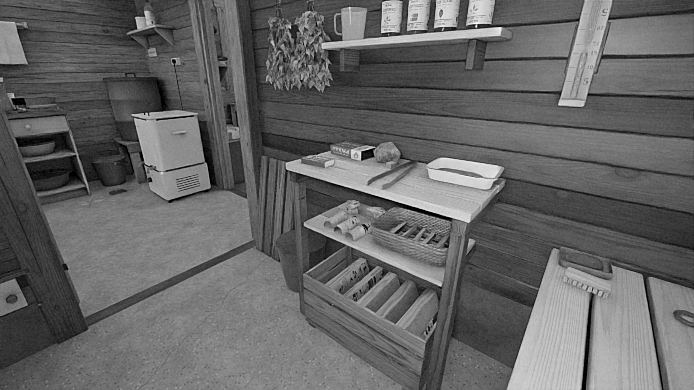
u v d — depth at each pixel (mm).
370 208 1238
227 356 1222
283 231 1770
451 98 1029
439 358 955
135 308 1473
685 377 528
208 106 2723
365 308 1102
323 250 1553
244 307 1483
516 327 1107
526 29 839
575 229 897
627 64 727
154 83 3149
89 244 2035
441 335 923
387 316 1123
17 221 1079
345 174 1025
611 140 787
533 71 856
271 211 1825
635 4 689
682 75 673
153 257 1891
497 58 907
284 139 1686
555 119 854
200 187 2875
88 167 3223
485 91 955
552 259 881
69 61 2903
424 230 1110
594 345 598
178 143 2622
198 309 1469
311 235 1603
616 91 754
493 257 1088
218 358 1213
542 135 886
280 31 1352
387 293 1279
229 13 1579
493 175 984
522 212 982
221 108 2763
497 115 950
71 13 2830
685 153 704
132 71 3320
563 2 772
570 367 552
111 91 2965
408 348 1011
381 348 1100
